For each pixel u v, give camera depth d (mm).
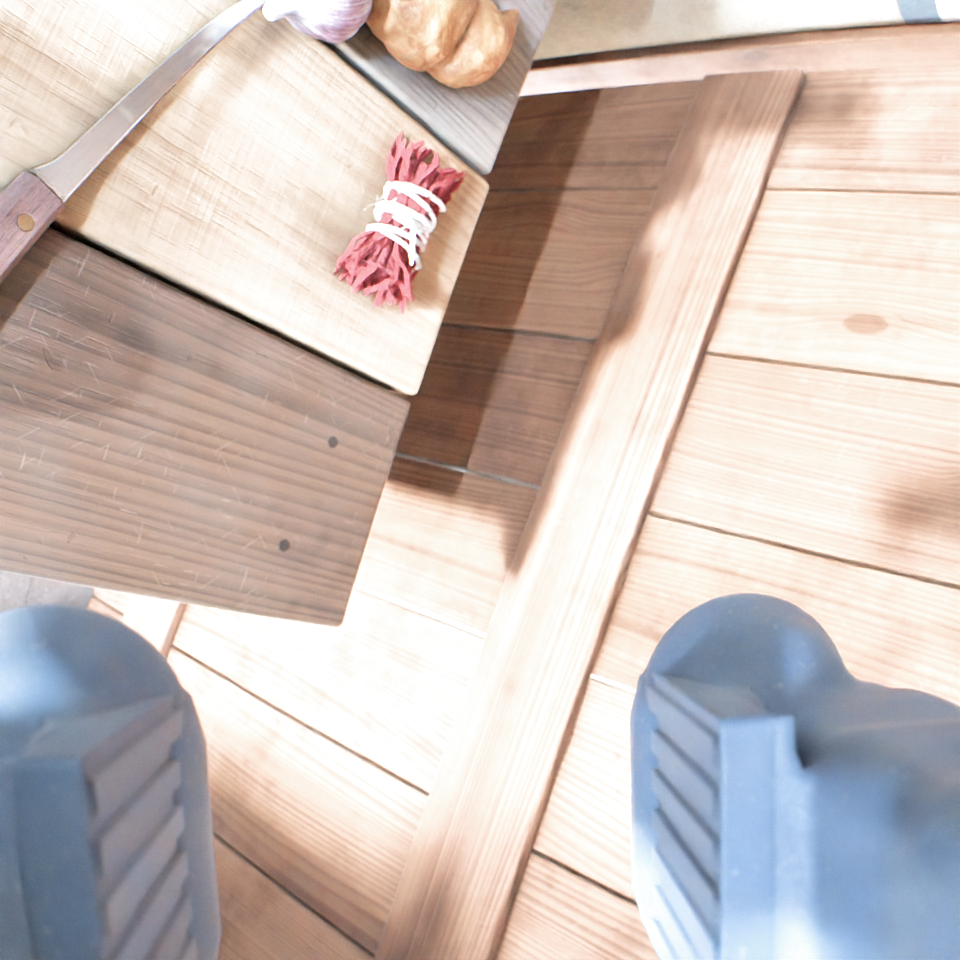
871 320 623
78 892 56
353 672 739
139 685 79
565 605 645
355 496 470
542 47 847
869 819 69
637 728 106
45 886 55
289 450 425
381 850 671
